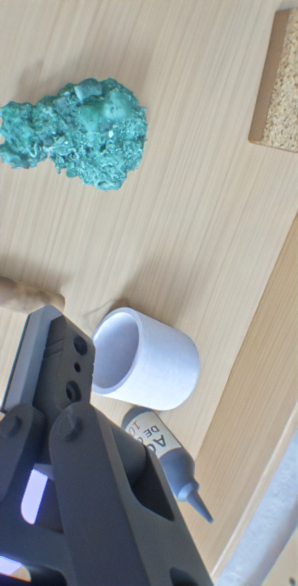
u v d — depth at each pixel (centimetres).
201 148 34.0
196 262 38.3
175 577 6.6
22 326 31.9
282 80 32.4
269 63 33.3
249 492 42.1
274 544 41.3
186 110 32.1
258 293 44.2
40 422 9.3
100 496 6.8
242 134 35.6
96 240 32.3
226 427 46.0
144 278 36.0
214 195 36.5
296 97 33.4
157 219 34.4
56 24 25.4
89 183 29.4
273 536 41.5
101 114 25.3
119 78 28.7
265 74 33.8
